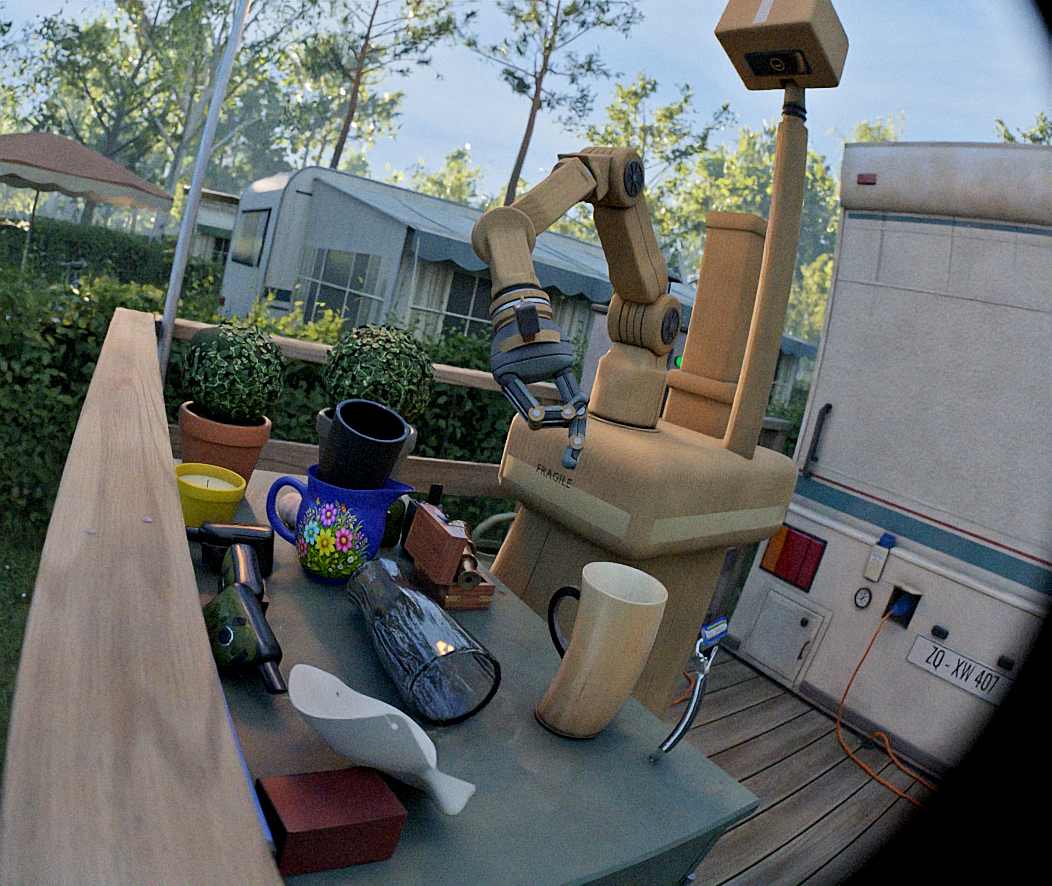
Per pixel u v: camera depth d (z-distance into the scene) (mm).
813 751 1353
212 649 498
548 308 633
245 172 46662
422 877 298
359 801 314
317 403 3262
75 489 424
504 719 502
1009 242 1330
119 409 654
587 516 791
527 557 914
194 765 197
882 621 1409
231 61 1369
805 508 2016
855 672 1411
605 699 460
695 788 396
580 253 7756
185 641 283
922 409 1628
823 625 1729
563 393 609
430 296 4725
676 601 893
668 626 895
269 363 899
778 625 1911
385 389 950
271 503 766
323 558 705
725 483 789
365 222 5290
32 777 160
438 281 4734
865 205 1936
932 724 1140
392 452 695
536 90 19514
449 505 3570
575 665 478
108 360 876
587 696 465
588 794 396
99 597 298
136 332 1174
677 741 429
